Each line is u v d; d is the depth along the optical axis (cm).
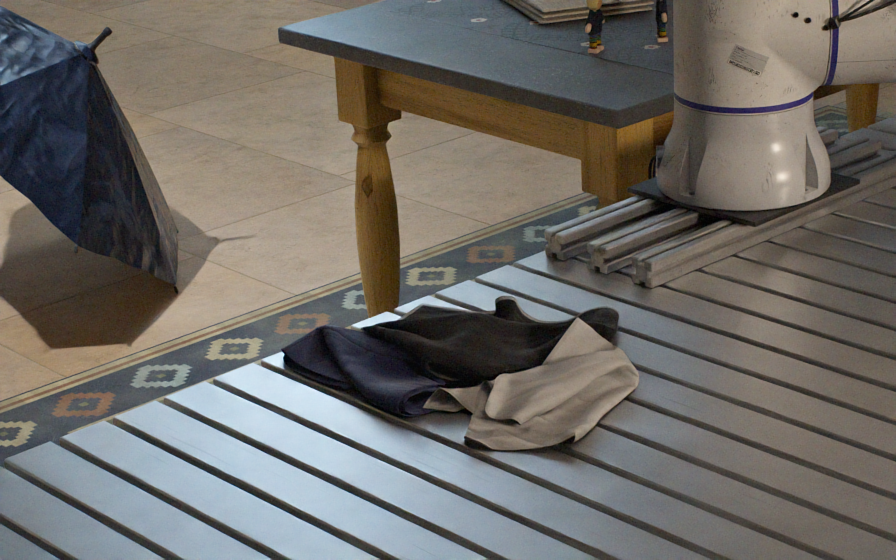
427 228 495.5
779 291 214.4
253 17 707.3
